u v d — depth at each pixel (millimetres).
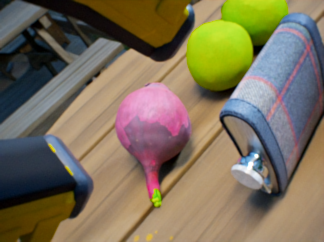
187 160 299
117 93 439
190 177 284
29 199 68
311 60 215
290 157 218
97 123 411
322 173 232
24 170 72
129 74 460
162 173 302
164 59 68
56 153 84
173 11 60
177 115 269
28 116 1602
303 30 208
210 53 300
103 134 390
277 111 192
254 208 237
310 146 251
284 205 228
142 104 267
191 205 263
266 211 231
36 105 1658
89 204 318
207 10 485
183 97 366
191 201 266
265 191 226
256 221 230
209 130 312
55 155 82
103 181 331
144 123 261
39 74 3192
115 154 352
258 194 243
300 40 205
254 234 224
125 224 281
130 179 316
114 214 294
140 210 284
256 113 180
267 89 187
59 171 77
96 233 289
